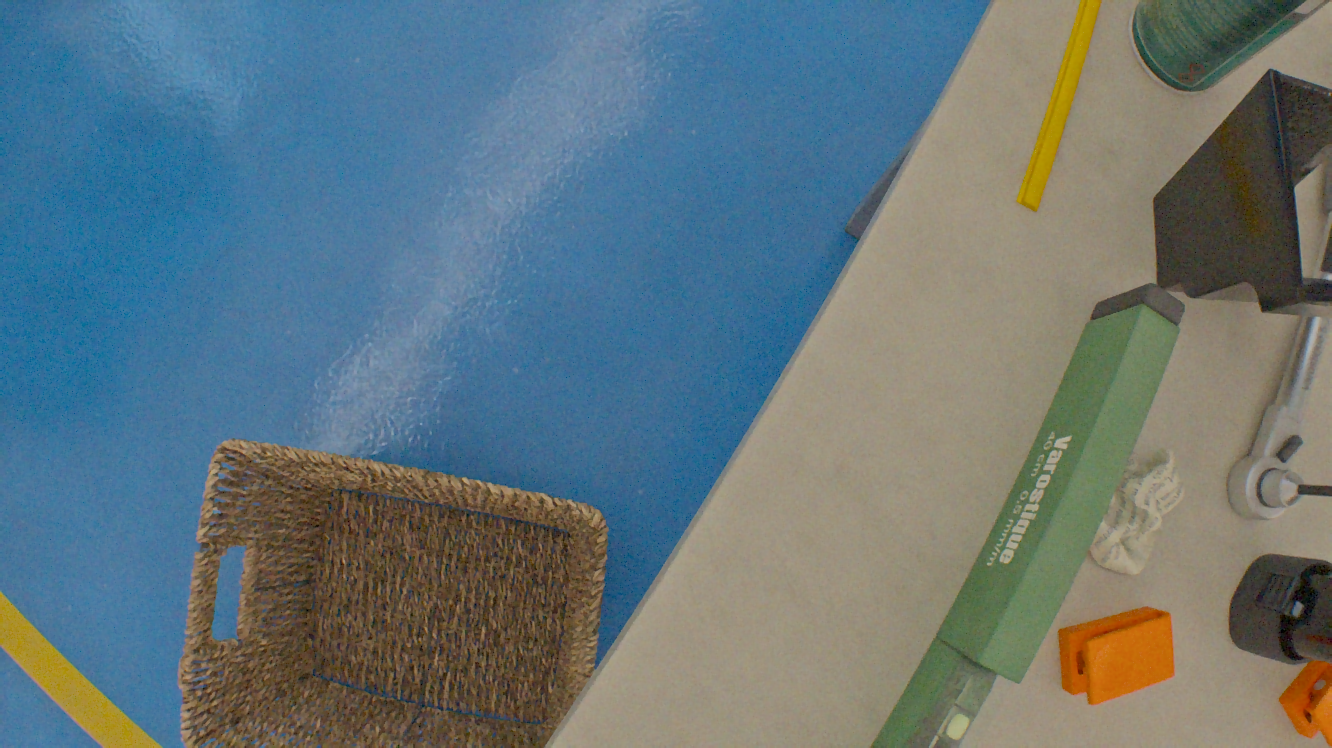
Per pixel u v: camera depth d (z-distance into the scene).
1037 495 0.308
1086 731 0.317
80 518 1.056
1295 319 0.350
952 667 0.297
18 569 1.040
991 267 0.356
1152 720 0.317
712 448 1.072
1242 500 0.323
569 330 1.101
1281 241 0.262
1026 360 0.348
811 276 1.112
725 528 0.337
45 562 1.043
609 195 1.134
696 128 1.151
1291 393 0.327
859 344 0.350
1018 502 0.322
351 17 1.191
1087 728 0.318
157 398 1.088
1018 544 0.301
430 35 1.182
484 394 1.087
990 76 0.373
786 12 1.184
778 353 1.093
